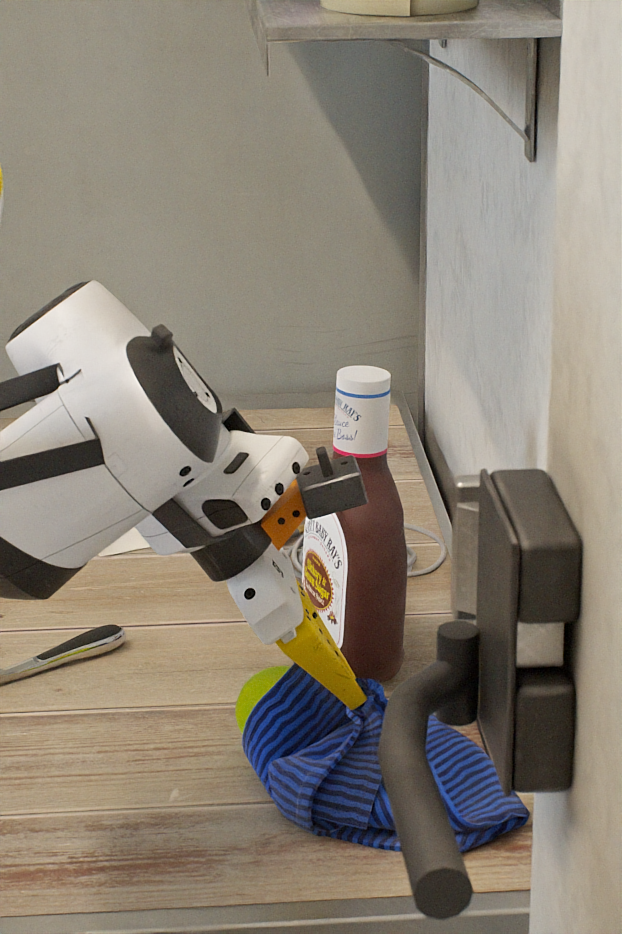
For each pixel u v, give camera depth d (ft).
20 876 4.475
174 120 7.061
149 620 5.638
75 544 4.136
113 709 5.171
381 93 7.085
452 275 6.510
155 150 7.092
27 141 7.046
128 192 7.137
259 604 4.487
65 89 6.993
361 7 4.669
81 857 4.543
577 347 3.182
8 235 7.157
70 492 4.082
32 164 7.075
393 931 4.342
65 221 7.156
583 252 3.113
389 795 3.142
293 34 4.568
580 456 3.189
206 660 5.415
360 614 5.145
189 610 5.695
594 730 3.161
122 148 7.081
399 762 3.177
